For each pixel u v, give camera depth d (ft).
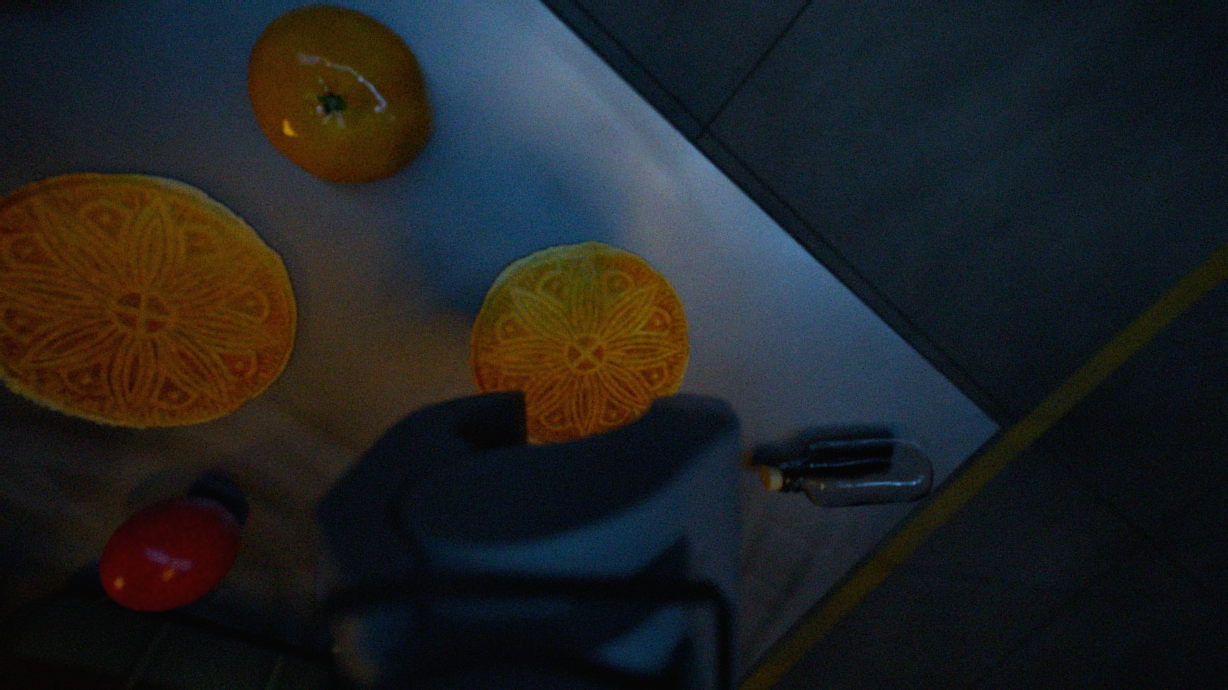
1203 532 6.242
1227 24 4.245
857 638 5.980
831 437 1.337
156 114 0.885
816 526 1.429
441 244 1.023
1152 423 5.568
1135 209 4.676
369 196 0.974
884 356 1.281
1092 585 6.281
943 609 6.043
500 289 1.061
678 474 0.406
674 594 0.339
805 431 1.318
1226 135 4.570
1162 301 5.057
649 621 0.331
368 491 0.393
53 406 1.002
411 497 0.383
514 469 0.418
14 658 0.995
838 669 6.100
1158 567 6.339
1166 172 4.600
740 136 3.911
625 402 1.194
